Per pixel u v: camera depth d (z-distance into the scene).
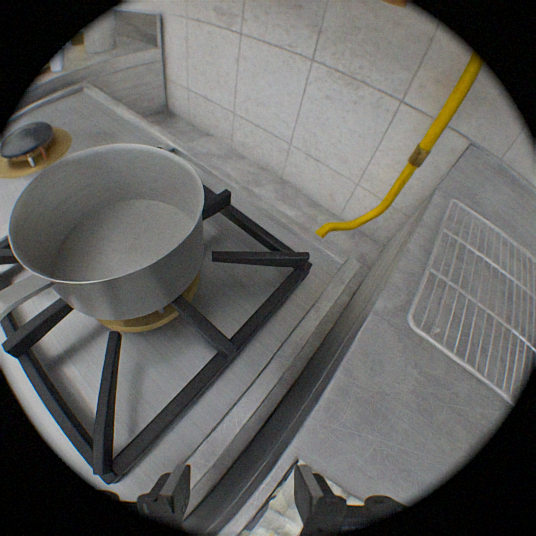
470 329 0.284
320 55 0.462
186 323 0.278
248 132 0.700
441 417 0.219
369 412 0.215
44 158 0.387
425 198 0.501
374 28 0.376
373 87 0.441
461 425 0.216
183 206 0.288
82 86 0.544
